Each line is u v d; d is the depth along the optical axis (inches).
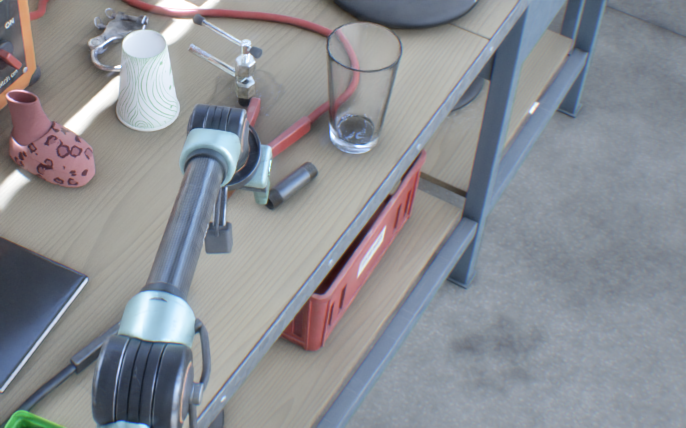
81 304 52.50
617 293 95.13
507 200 102.81
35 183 57.73
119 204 56.67
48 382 48.88
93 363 50.25
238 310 52.09
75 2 67.51
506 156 95.92
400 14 64.58
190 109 61.16
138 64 57.75
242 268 53.76
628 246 98.62
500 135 84.66
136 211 56.33
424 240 89.01
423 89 61.84
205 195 38.55
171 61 63.79
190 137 41.23
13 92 57.12
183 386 32.13
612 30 118.67
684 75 113.66
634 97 111.61
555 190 103.46
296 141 59.38
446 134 96.89
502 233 100.17
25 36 59.69
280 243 54.75
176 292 34.23
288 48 64.34
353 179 57.47
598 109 110.57
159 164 58.47
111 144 59.50
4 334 50.91
